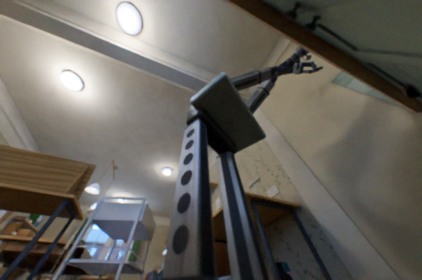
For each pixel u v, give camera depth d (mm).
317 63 1329
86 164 1253
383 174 742
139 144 3168
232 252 548
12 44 1936
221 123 904
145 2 1659
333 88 1119
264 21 468
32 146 3171
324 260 866
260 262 493
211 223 388
